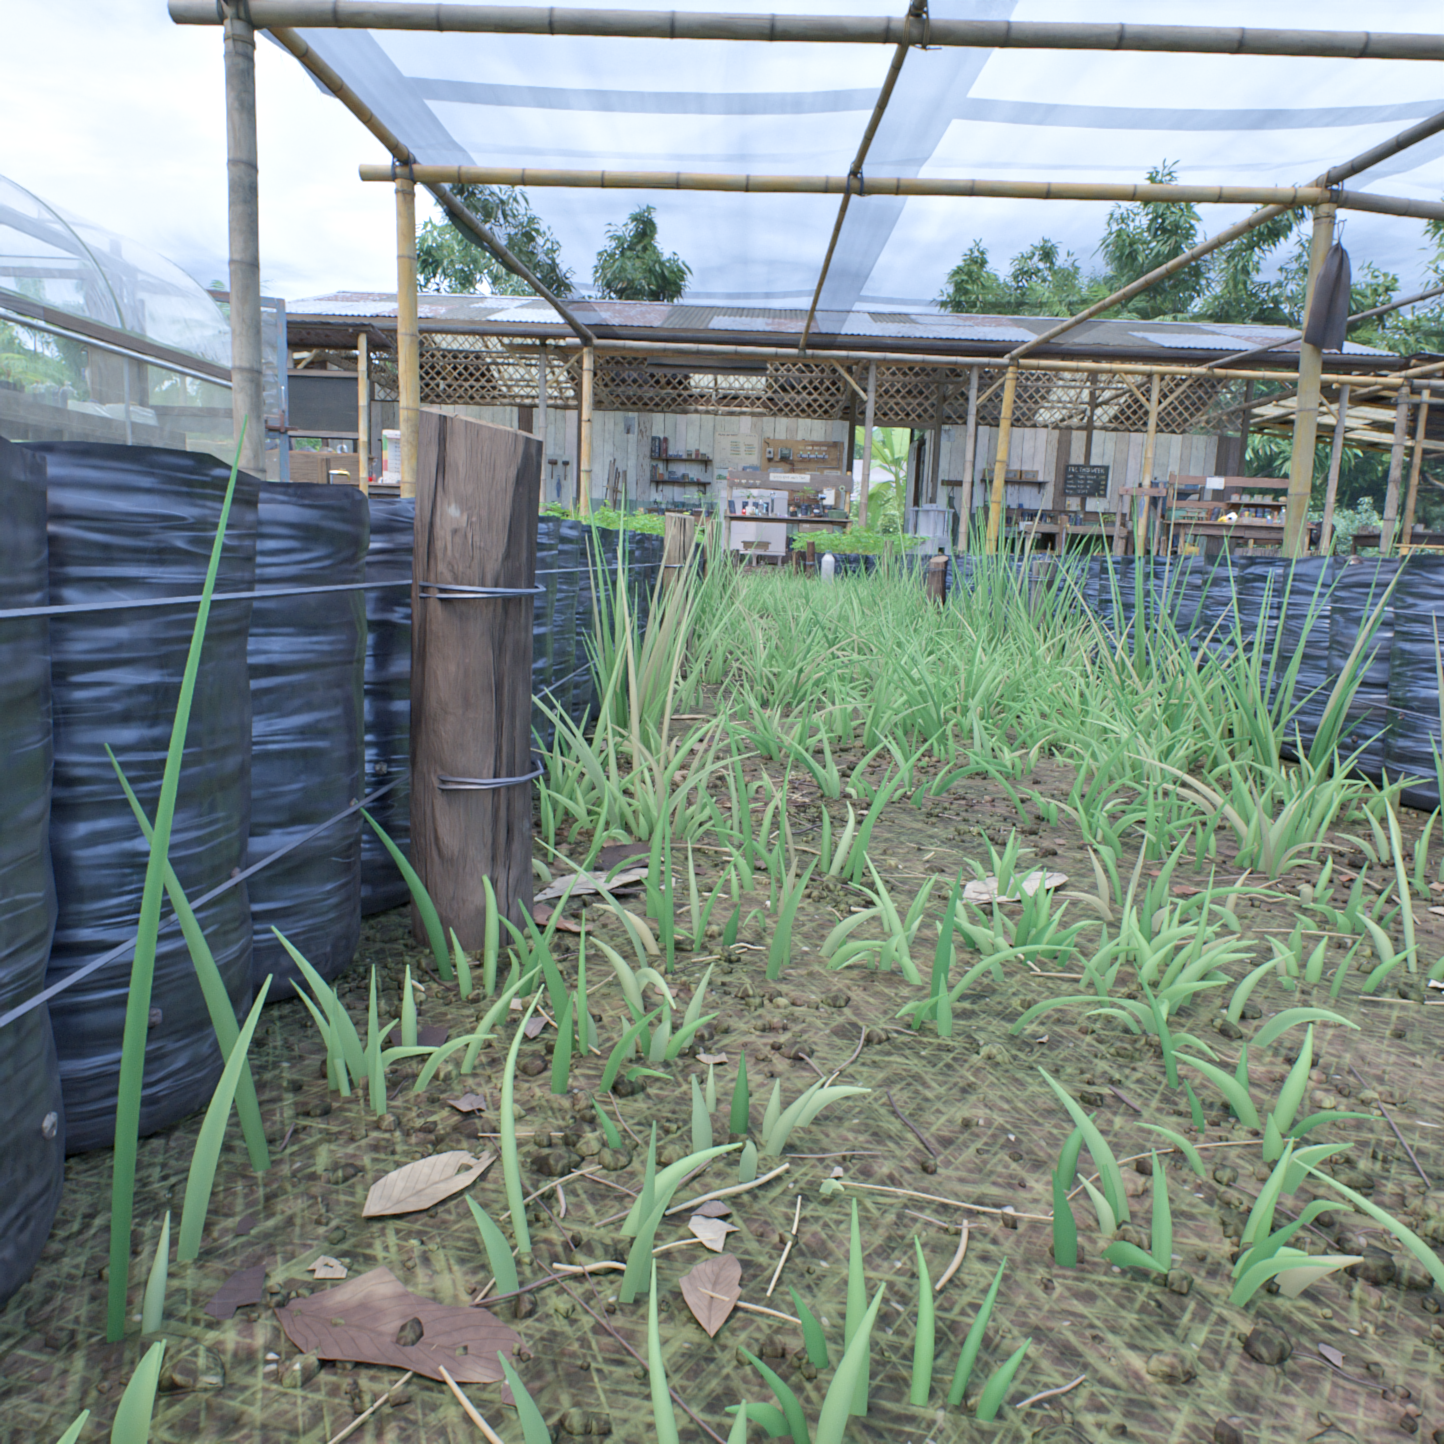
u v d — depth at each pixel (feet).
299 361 49.892
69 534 0.847
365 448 31.904
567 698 2.730
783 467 52.310
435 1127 0.976
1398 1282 0.825
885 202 18.324
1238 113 13.504
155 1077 0.924
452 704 1.358
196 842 0.942
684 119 14.626
